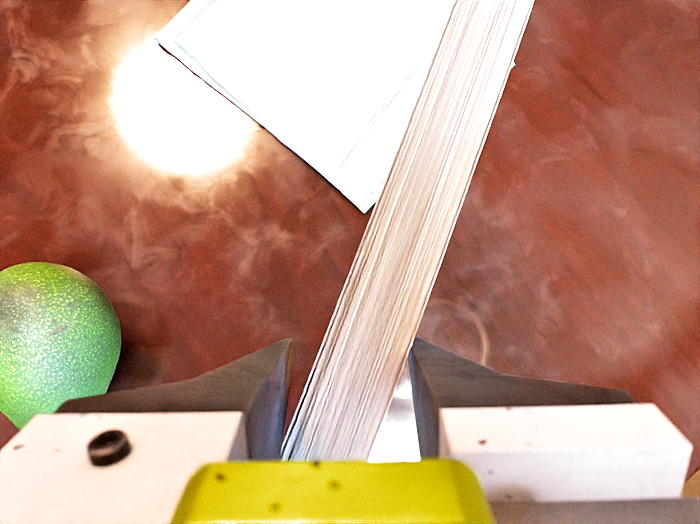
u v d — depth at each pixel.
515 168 0.323
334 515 0.050
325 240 0.303
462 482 0.056
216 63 0.314
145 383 0.278
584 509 0.077
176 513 0.055
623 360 0.299
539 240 0.313
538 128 0.331
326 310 0.294
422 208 0.138
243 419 0.088
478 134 0.141
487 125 0.141
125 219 0.298
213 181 0.307
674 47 0.353
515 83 0.337
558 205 0.319
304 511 0.051
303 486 0.054
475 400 0.093
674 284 0.312
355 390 0.130
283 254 0.300
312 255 0.301
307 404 0.129
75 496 0.069
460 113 0.141
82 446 0.079
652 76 0.346
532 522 0.075
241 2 0.322
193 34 0.313
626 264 0.313
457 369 0.112
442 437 0.085
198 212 0.302
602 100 0.339
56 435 0.082
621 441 0.077
